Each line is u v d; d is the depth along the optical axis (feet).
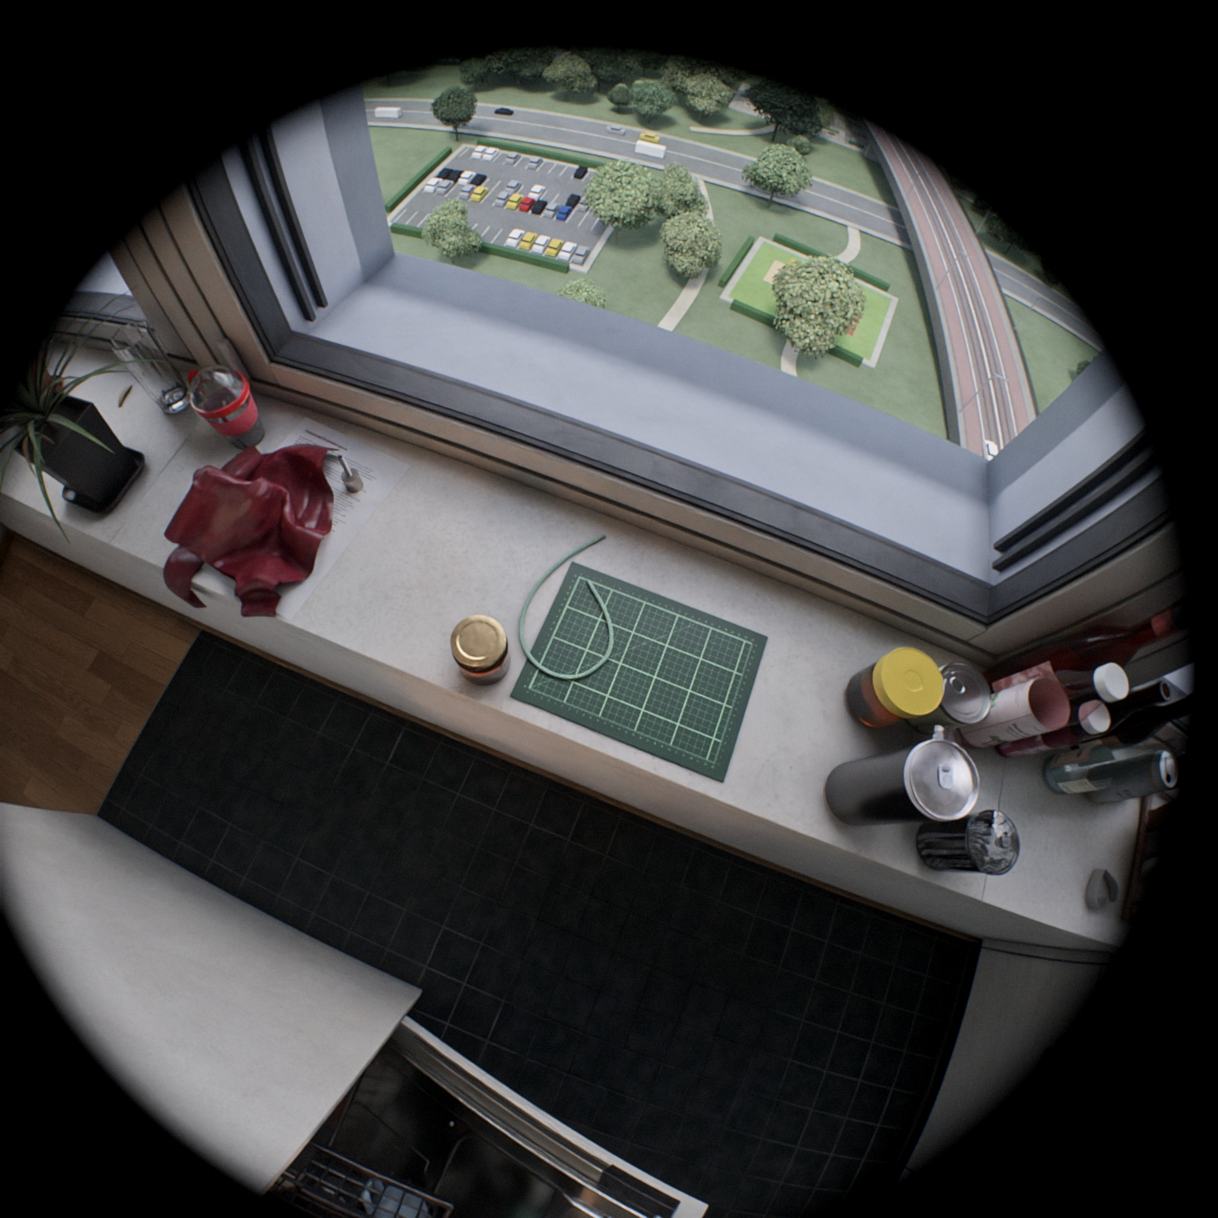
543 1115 2.831
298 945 3.661
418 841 4.235
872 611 2.500
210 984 2.540
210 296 2.157
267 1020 2.477
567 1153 2.562
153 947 2.590
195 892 3.674
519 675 2.347
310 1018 2.710
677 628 2.459
